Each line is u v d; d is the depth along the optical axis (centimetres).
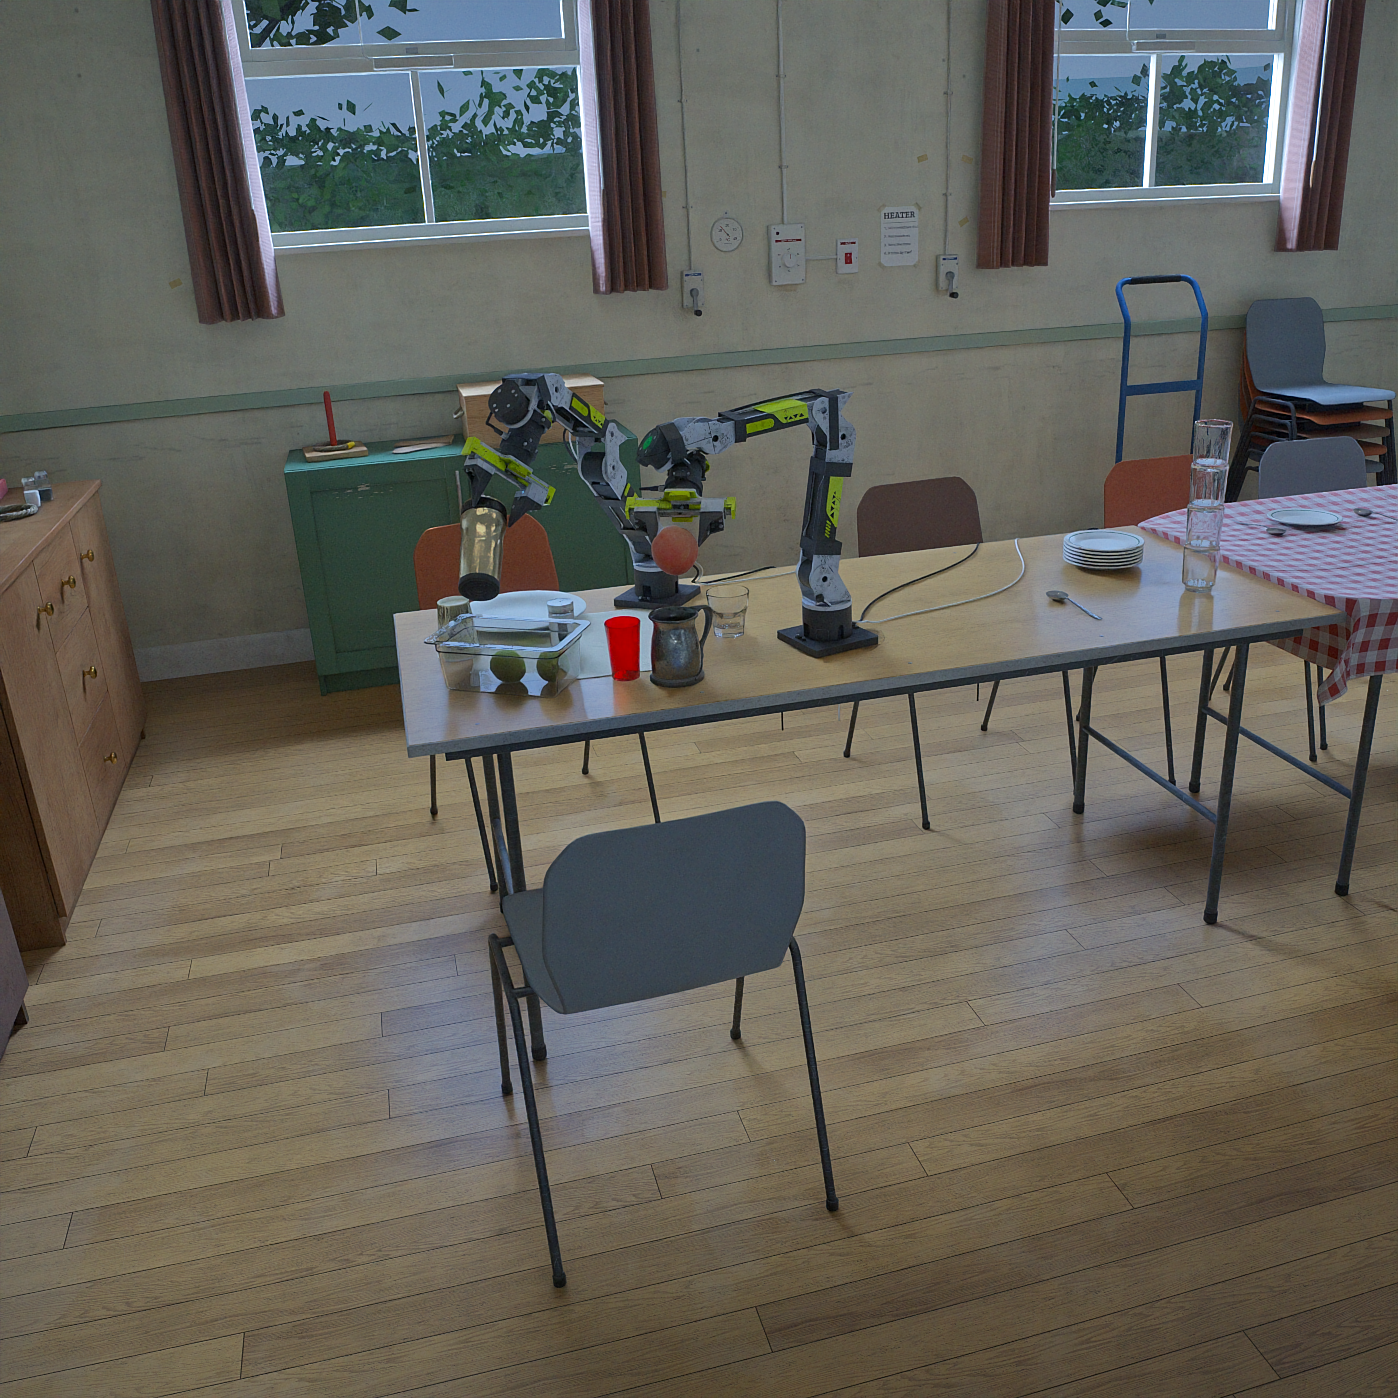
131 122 392.1
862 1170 209.6
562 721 210.3
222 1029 254.7
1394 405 548.2
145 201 400.9
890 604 260.3
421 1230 201.6
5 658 266.9
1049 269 486.3
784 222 453.4
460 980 267.4
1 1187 214.1
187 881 313.0
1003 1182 205.3
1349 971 253.9
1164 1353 172.9
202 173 389.8
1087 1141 213.0
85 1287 192.8
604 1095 230.7
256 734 400.7
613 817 334.9
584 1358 177.4
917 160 458.9
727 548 492.8
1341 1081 223.1
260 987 268.2
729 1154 214.8
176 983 270.9
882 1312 182.4
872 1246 194.2
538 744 214.1
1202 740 325.5
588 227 437.1
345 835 332.5
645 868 167.4
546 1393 172.3
